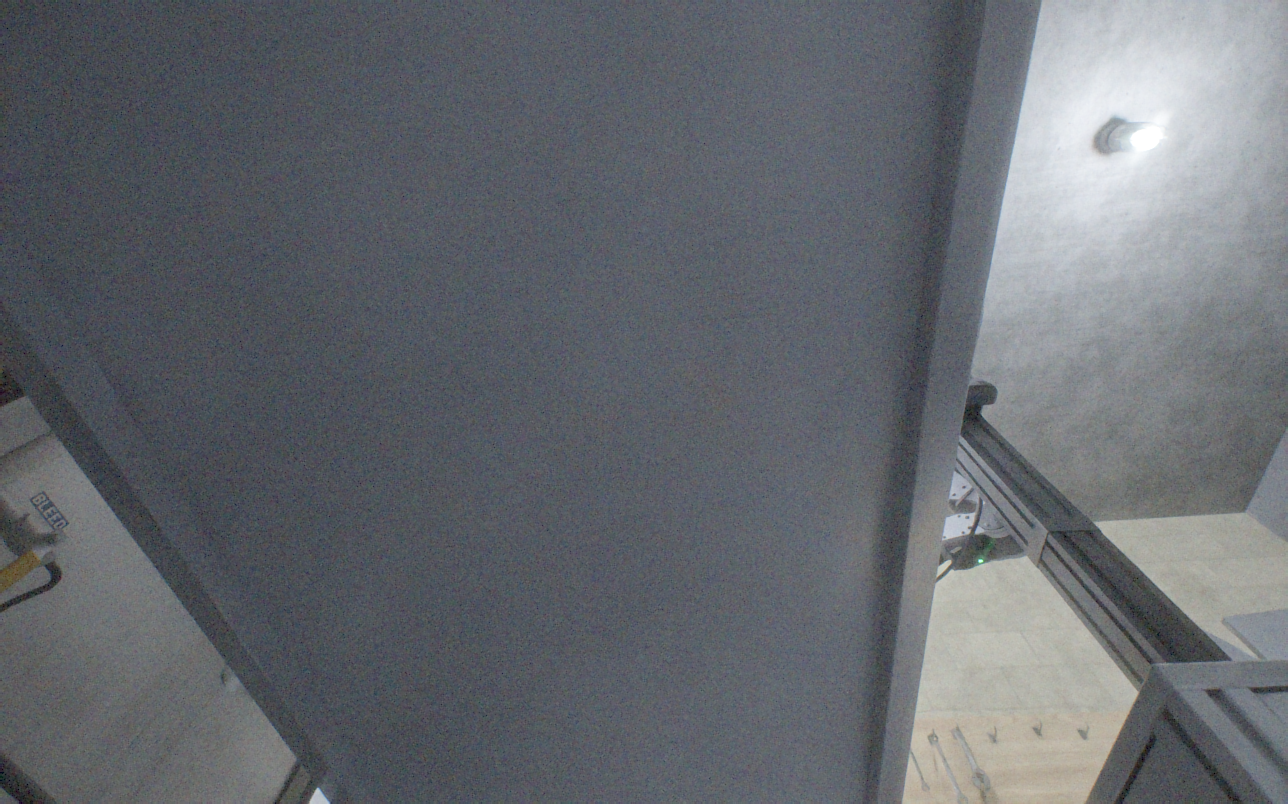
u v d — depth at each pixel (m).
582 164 0.410
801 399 0.506
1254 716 0.292
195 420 0.514
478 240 0.436
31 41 0.373
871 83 0.386
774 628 0.656
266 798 1.091
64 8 0.365
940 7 0.366
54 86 0.386
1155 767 0.327
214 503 0.561
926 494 0.515
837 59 0.379
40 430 0.769
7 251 0.429
